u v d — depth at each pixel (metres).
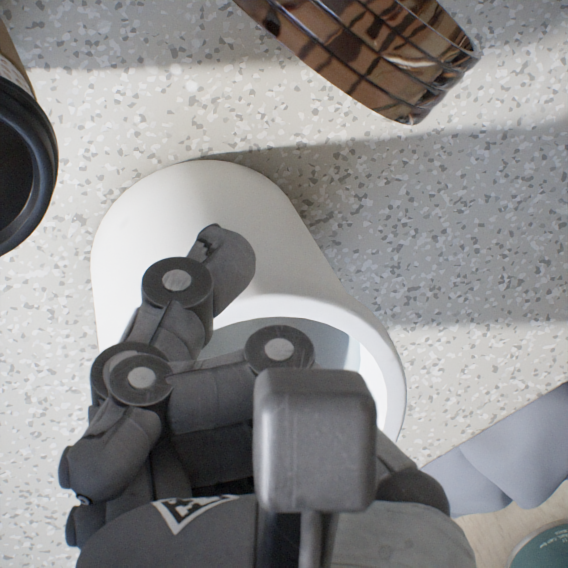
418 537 0.301
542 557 1.209
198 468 0.345
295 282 0.550
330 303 0.549
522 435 1.078
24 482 0.705
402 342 0.713
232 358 0.337
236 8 0.601
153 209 0.608
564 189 0.687
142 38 0.599
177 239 0.585
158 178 0.623
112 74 0.604
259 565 0.275
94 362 0.356
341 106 0.637
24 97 0.487
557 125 0.668
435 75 0.465
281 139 0.639
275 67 0.620
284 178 0.649
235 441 0.346
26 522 0.719
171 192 0.612
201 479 0.347
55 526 0.724
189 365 0.336
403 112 0.470
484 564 1.235
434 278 0.697
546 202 0.689
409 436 0.747
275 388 0.245
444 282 0.700
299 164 0.647
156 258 0.582
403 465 0.318
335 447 0.242
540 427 1.076
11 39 0.544
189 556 0.297
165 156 0.630
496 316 0.718
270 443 0.241
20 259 0.640
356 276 0.686
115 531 0.311
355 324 0.556
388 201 0.668
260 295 0.540
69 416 0.691
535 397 0.752
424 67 0.458
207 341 0.382
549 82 0.655
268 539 0.268
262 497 0.243
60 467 0.320
